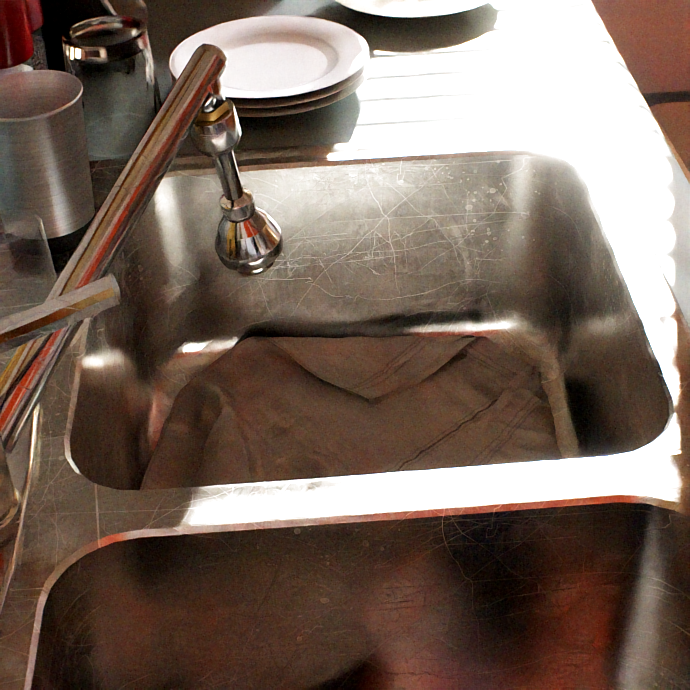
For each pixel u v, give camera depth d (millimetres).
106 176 1076
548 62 1217
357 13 1326
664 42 2660
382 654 805
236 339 1158
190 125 786
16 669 670
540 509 753
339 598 780
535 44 1250
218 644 794
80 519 757
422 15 1269
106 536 745
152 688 807
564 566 777
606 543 769
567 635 806
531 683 826
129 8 1266
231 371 1145
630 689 824
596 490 757
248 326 1154
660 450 782
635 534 764
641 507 754
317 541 757
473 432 1066
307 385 1126
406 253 1125
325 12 1332
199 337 1156
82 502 768
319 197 1094
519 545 766
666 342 865
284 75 1159
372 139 1111
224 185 847
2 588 701
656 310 894
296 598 778
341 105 1164
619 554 773
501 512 753
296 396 1114
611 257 954
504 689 827
